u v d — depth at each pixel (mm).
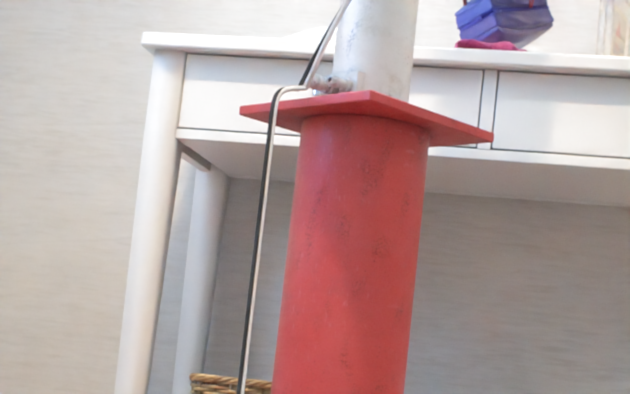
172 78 2003
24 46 2430
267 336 2256
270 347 2252
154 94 2005
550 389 2151
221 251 2296
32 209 2377
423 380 2193
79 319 2327
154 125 1997
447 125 1621
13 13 2444
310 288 1593
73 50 2409
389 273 1595
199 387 1948
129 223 2336
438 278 2215
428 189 2188
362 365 1571
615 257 2163
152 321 1970
